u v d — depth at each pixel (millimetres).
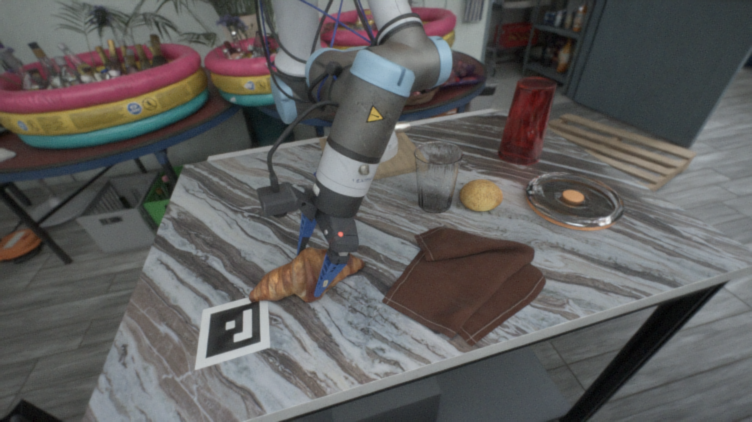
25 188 2467
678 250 465
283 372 361
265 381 354
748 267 440
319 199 355
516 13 3969
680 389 1135
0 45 1583
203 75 1501
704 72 2170
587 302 407
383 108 304
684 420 1063
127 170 2564
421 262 473
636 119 2656
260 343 389
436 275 447
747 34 1939
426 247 486
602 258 461
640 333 608
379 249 501
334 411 723
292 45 487
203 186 673
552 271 448
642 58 2498
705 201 1907
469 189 557
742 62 1994
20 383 1290
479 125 823
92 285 1672
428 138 784
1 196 1502
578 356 1246
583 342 1287
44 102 1097
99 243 1798
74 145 1218
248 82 1394
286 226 557
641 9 2421
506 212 552
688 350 1239
